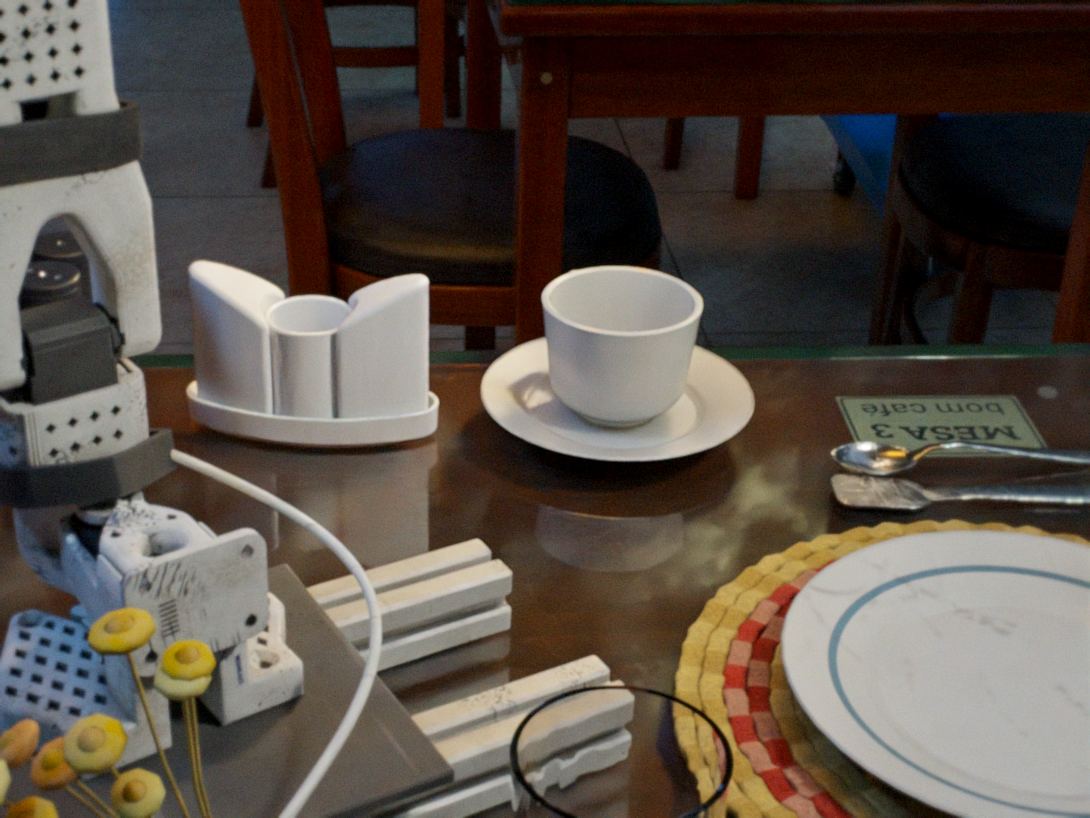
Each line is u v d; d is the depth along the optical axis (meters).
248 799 0.606
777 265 3.066
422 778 0.618
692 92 1.705
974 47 1.719
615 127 3.655
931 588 0.768
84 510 0.635
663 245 3.127
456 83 3.636
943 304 2.946
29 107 0.614
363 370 0.872
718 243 3.142
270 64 1.794
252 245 3.071
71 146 0.597
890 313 2.421
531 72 1.672
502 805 0.676
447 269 1.875
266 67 1.795
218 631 0.606
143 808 0.406
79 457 0.646
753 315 2.887
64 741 0.429
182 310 2.837
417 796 0.643
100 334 0.635
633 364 0.867
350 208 1.948
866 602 0.754
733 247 3.129
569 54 1.669
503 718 0.666
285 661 0.648
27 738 0.443
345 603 0.727
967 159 2.134
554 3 1.628
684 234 3.173
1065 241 2.000
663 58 1.685
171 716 0.643
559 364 0.886
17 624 0.662
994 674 0.723
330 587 0.728
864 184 3.014
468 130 2.175
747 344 2.793
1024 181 2.073
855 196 3.359
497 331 2.806
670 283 0.915
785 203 3.318
